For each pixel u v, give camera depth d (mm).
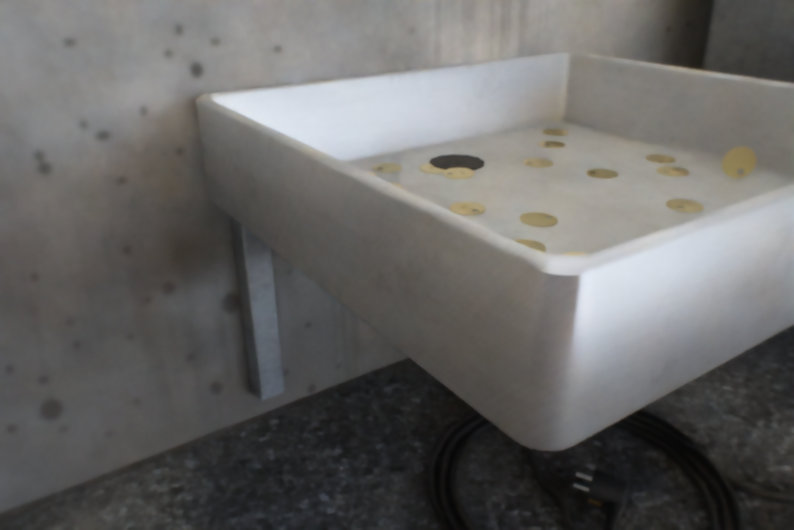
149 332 686
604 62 808
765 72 850
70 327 638
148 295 671
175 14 595
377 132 728
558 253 498
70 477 692
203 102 587
